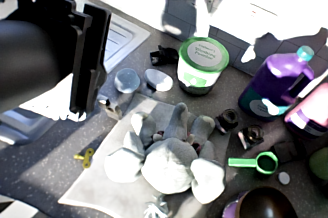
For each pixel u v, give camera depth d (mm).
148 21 798
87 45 160
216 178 301
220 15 633
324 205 483
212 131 556
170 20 742
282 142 548
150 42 737
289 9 527
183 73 577
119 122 520
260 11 555
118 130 506
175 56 686
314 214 465
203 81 564
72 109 155
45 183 402
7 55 102
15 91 105
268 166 509
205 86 590
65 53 138
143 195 423
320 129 537
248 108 596
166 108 573
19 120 466
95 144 473
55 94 148
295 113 573
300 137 600
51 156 432
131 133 444
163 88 597
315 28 526
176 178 303
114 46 694
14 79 103
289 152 529
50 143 449
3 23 116
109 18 160
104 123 511
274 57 485
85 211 384
